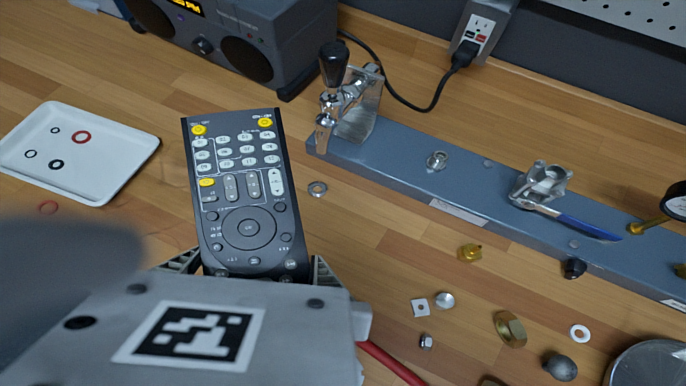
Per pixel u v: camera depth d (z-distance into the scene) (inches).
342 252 21.54
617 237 18.50
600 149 25.34
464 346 19.70
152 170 23.21
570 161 24.83
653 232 21.22
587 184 24.15
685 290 19.88
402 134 23.27
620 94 24.37
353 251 21.60
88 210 21.94
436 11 24.95
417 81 27.14
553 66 24.71
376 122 23.57
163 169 23.27
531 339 19.99
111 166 23.03
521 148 25.09
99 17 28.43
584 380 19.26
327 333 5.29
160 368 4.29
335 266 21.18
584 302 20.94
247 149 9.29
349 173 23.73
